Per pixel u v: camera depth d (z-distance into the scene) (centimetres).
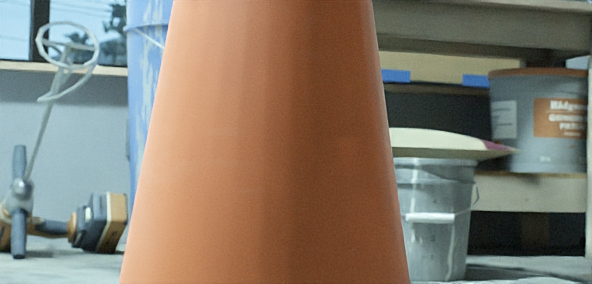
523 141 273.1
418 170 195.4
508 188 262.6
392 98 302.0
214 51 47.0
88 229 236.1
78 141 271.9
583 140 274.2
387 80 321.1
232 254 44.7
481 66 332.1
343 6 48.1
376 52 50.4
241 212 45.0
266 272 44.5
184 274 45.3
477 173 259.9
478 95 306.9
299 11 46.9
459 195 198.5
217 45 47.0
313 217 45.3
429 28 256.4
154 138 48.9
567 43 269.3
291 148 45.6
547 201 266.2
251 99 46.0
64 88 271.1
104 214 233.4
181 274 45.4
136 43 190.5
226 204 45.2
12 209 225.2
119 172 275.3
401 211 196.3
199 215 45.5
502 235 312.8
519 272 222.1
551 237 318.3
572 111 271.5
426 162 194.9
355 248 46.1
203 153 46.1
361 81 48.2
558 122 270.8
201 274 44.9
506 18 263.6
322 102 46.5
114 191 274.7
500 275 213.8
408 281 49.8
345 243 45.8
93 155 273.1
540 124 271.2
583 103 273.3
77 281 180.9
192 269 45.1
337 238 45.6
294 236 44.9
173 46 49.1
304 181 45.5
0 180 265.3
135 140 191.3
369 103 48.4
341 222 45.8
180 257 45.6
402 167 196.0
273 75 46.2
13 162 231.8
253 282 44.4
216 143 46.0
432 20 256.7
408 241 196.1
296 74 46.3
